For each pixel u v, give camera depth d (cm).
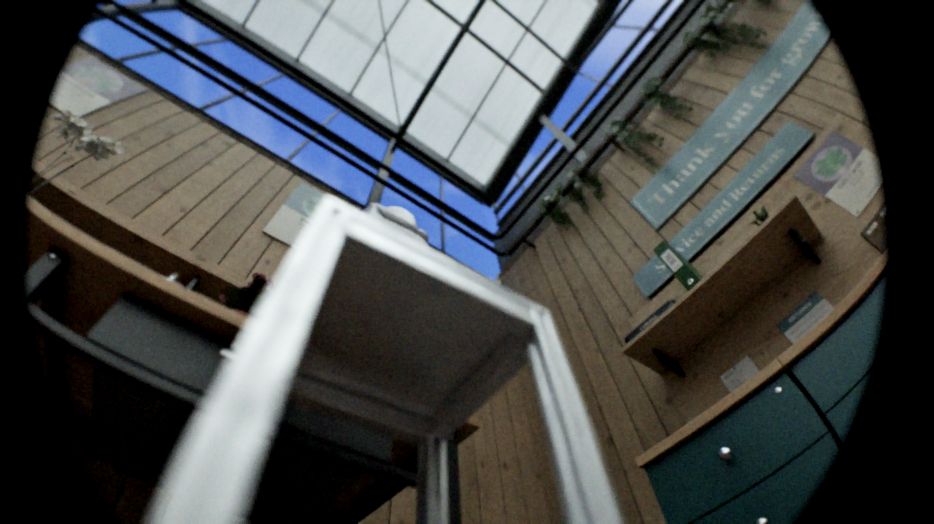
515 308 55.5
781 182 168.1
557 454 41.0
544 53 500.3
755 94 205.2
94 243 60.6
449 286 51.0
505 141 519.0
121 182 161.5
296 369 63.8
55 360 68.2
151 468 76.7
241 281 166.4
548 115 498.2
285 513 87.5
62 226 57.8
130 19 285.5
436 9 444.9
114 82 204.6
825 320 83.2
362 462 69.8
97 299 64.8
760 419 88.1
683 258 184.3
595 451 40.3
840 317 80.1
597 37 473.6
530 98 511.9
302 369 63.8
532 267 331.9
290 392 61.3
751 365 144.2
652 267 216.1
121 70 218.7
